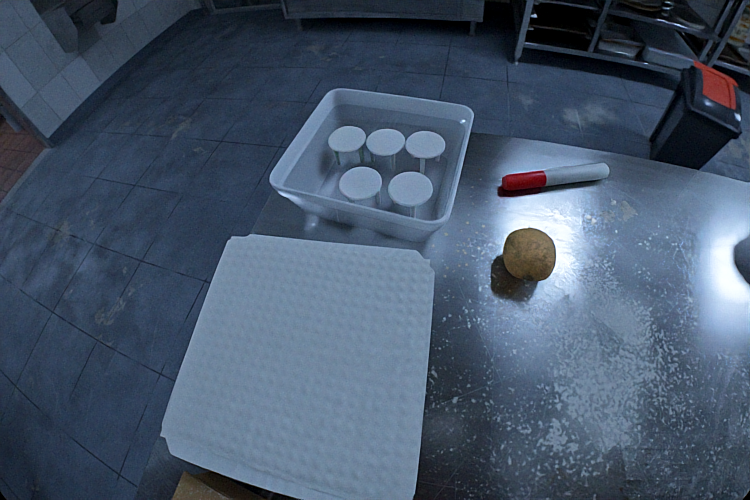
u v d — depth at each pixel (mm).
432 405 233
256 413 174
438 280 293
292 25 2675
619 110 1685
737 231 281
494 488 194
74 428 940
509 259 267
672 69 1649
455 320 270
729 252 269
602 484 182
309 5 2318
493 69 1991
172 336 1156
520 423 218
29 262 1433
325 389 180
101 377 1064
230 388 184
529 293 277
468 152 382
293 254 235
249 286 223
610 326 249
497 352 251
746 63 1570
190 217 1498
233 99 2059
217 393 182
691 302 248
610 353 237
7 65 1568
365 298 211
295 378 185
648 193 324
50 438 908
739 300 239
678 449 183
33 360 1102
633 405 209
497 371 242
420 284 213
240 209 1496
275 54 2372
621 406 211
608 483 181
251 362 192
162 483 206
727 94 1000
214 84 2214
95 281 1329
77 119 2240
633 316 251
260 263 233
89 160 1887
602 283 273
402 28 2432
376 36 2381
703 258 271
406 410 170
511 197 339
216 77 2273
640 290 264
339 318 205
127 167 1783
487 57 2083
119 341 1152
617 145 1525
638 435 197
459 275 294
